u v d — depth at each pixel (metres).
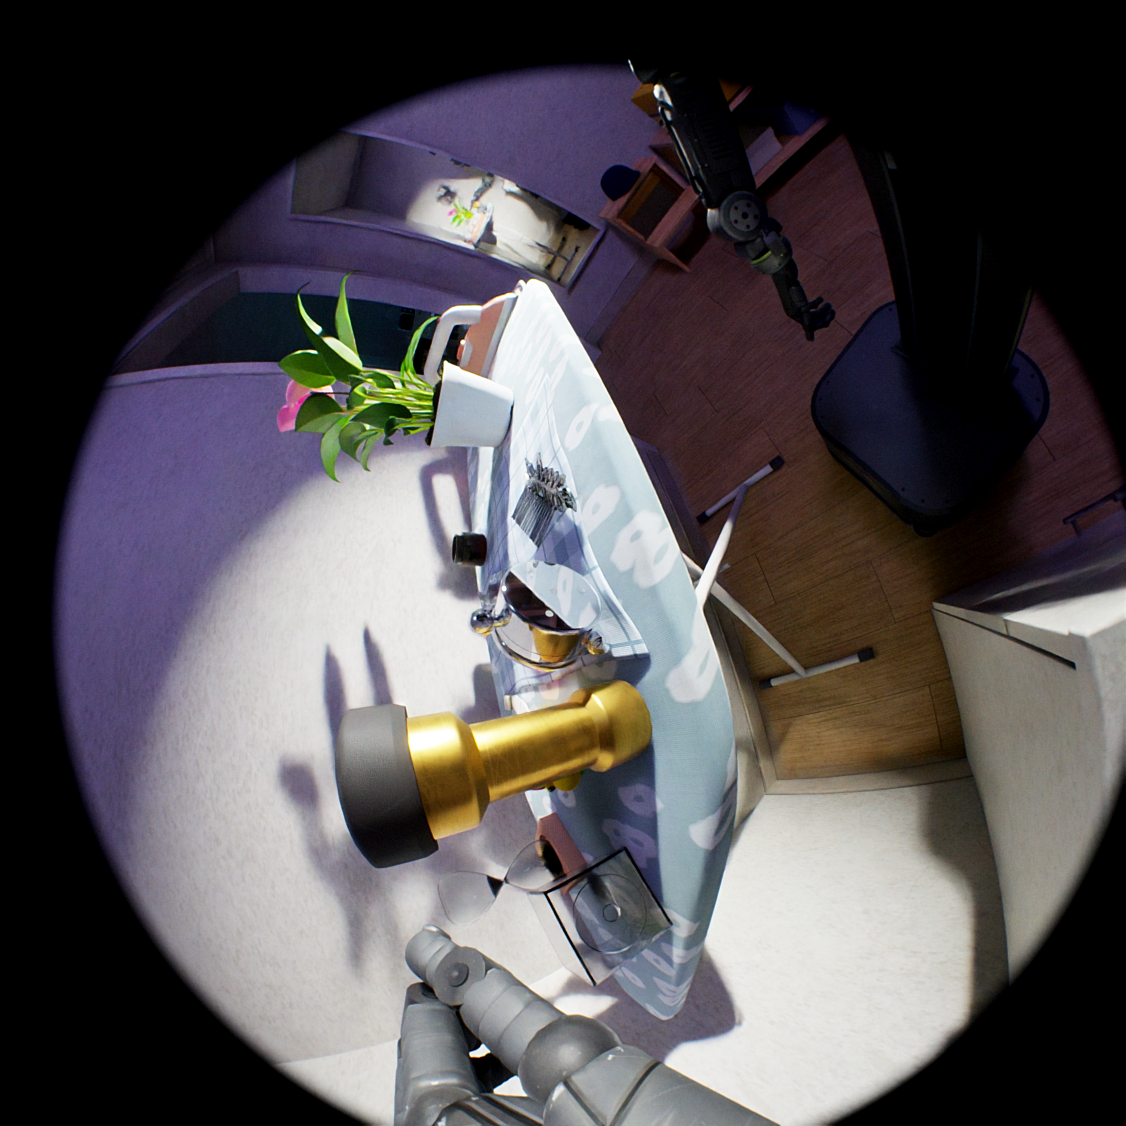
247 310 0.554
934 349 0.227
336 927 0.210
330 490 0.428
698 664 0.149
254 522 0.323
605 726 0.155
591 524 0.207
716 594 0.628
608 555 0.194
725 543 0.581
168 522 0.207
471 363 0.453
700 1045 0.152
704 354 0.942
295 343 1.229
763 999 0.190
